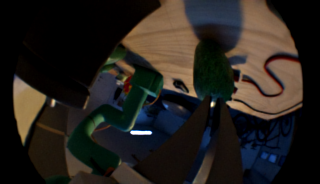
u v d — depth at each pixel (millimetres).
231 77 76
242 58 79
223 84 79
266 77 57
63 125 300
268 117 108
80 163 655
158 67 267
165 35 129
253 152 1202
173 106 1675
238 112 2126
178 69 223
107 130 2629
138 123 5665
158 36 138
